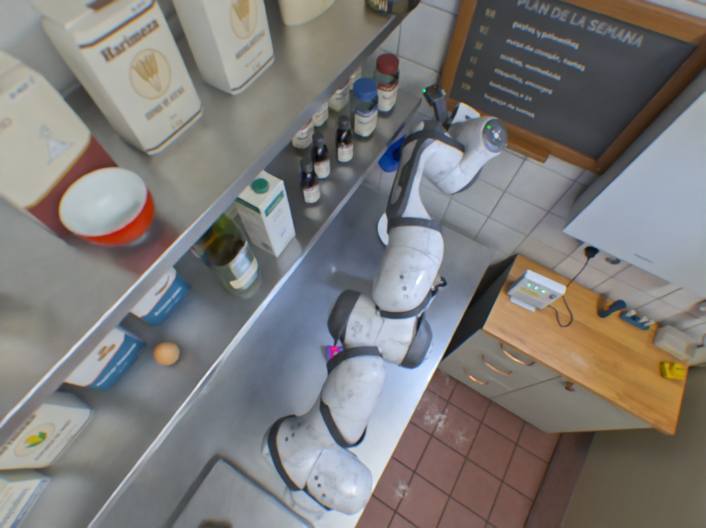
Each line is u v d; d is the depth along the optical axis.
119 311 0.409
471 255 1.388
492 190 1.223
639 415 1.149
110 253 0.428
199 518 0.964
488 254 1.391
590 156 0.939
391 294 0.647
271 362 1.202
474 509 1.793
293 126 0.532
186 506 0.975
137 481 1.050
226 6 0.451
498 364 1.501
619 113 0.825
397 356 0.697
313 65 0.579
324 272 1.348
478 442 1.923
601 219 0.936
